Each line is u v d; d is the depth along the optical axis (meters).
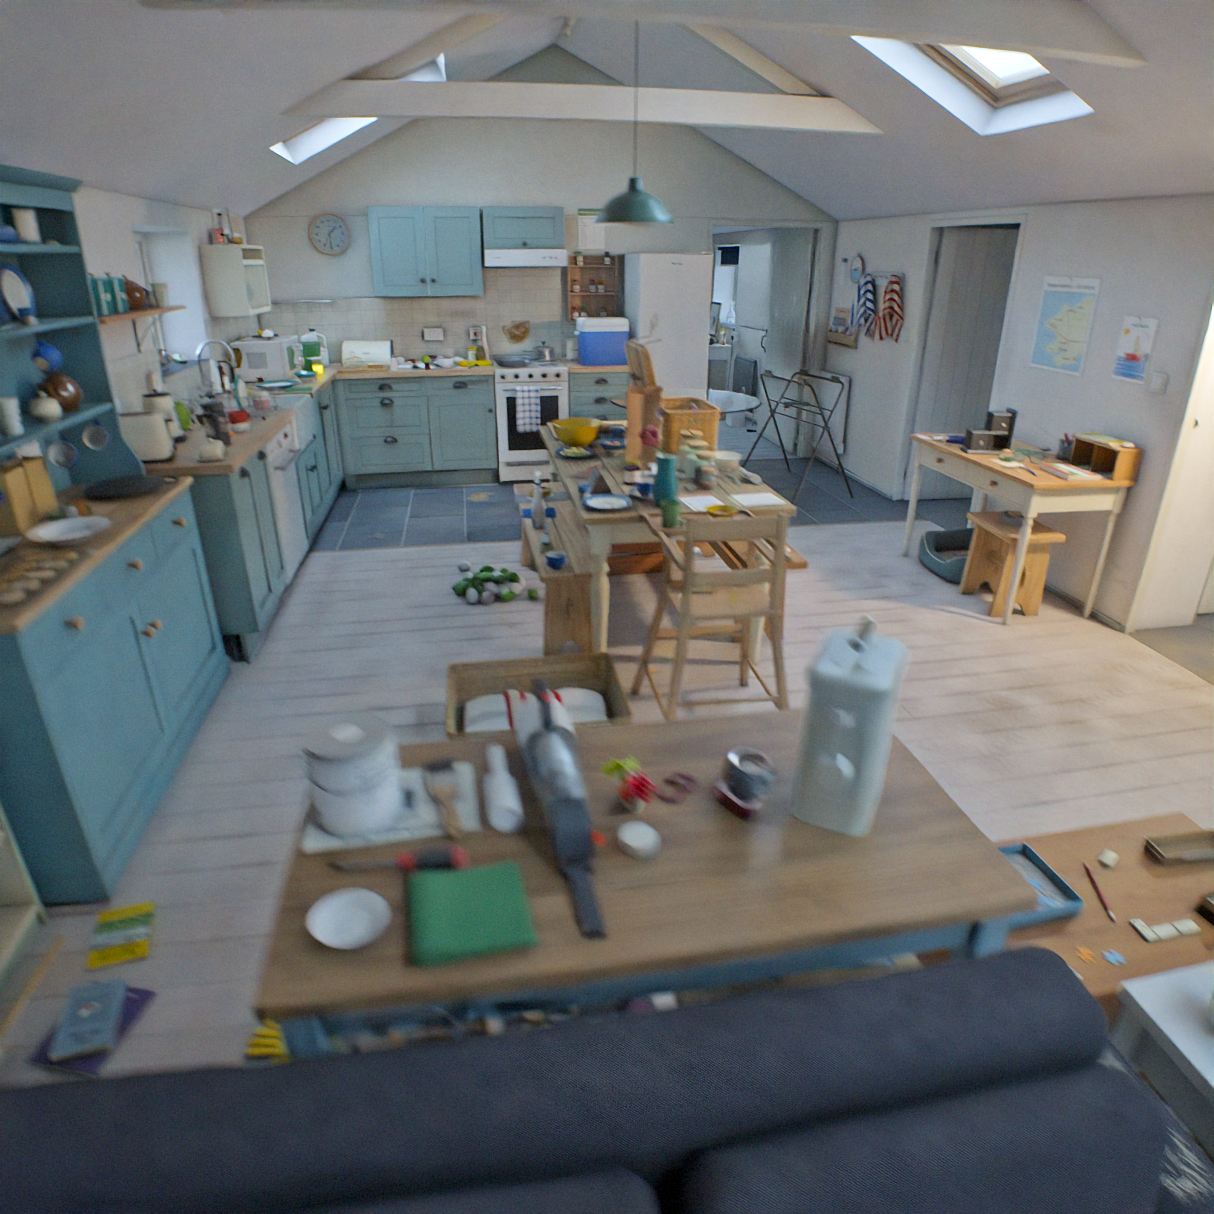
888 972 0.971
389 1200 0.741
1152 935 1.461
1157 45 2.419
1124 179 3.359
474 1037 0.882
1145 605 3.748
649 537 3.125
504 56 5.082
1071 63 2.622
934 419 5.605
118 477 2.936
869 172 4.932
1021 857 1.657
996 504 4.656
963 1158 0.759
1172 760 2.769
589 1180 0.758
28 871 2.064
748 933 1.110
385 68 3.796
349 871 1.220
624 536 3.105
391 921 1.127
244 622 3.364
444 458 5.994
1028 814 2.505
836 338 6.437
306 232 5.714
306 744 1.250
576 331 5.955
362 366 5.771
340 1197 0.749
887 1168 0.751
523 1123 0.784
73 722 2.052
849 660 1.262
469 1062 0.839
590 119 3.981
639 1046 0.860
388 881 1.202
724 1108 0.812
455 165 5.707
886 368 5.791
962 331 5.371
